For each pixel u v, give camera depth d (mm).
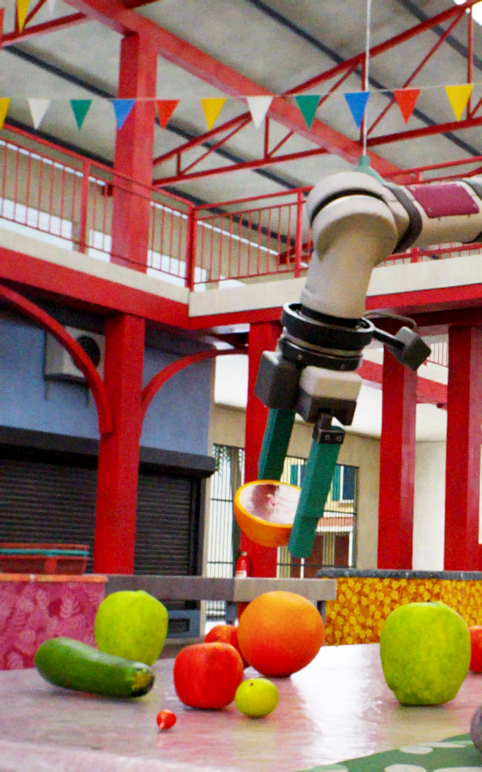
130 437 12910
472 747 856
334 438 860
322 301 845
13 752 833
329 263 837
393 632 1130
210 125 9728
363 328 887
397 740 899
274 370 853
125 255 12980
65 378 13278
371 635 8528
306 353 851
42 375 13116
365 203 822
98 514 12815
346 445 25840
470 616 8677
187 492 15251
